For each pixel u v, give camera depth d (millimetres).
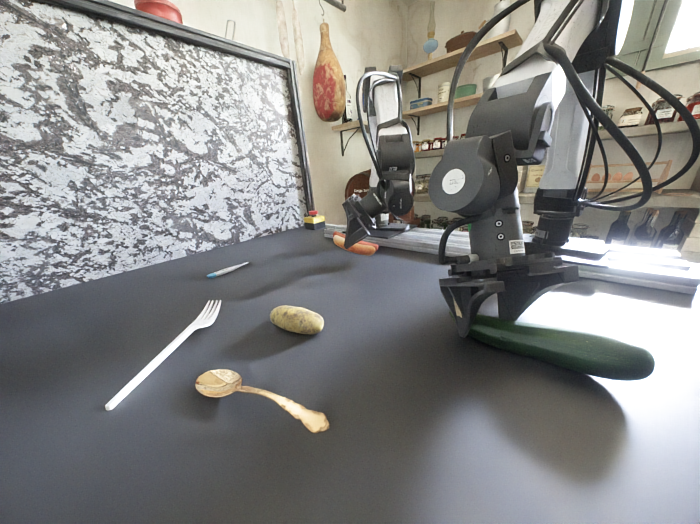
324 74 1379
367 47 1914
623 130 1431
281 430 242
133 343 395
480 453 210
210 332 408
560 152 445
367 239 834
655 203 1372
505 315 340
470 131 285
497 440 219
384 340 358
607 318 368
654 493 178
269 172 1019
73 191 630
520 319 381
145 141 713
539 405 247
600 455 202
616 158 1672
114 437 247
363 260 682
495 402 253
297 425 245
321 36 1359
